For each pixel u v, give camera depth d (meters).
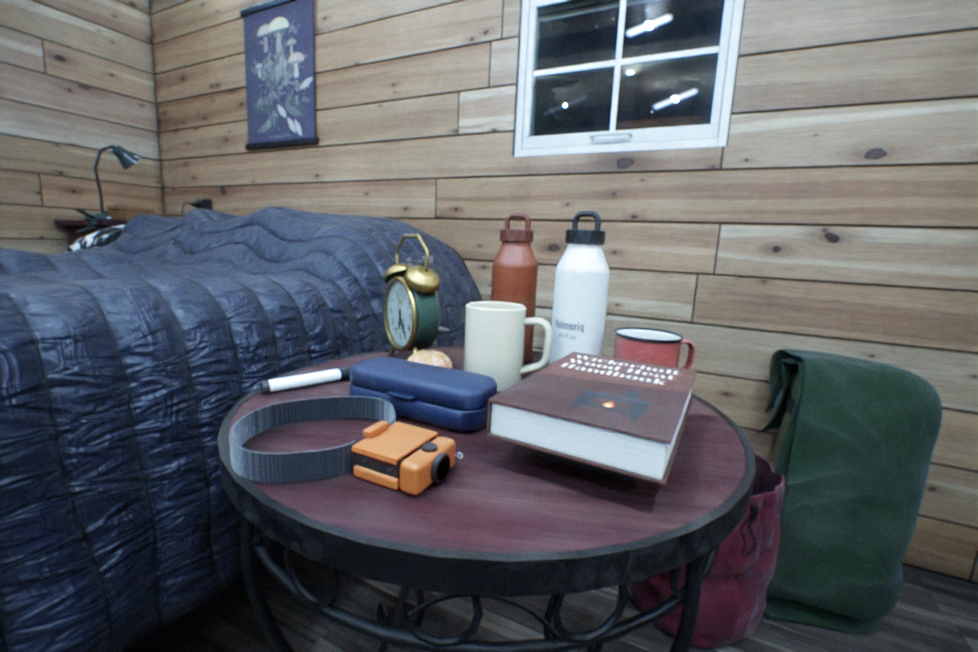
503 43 1.375
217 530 0.613
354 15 1.609
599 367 0.474
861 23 0.995
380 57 1.583
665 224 1.239
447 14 1.445
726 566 0.791
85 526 0.478
